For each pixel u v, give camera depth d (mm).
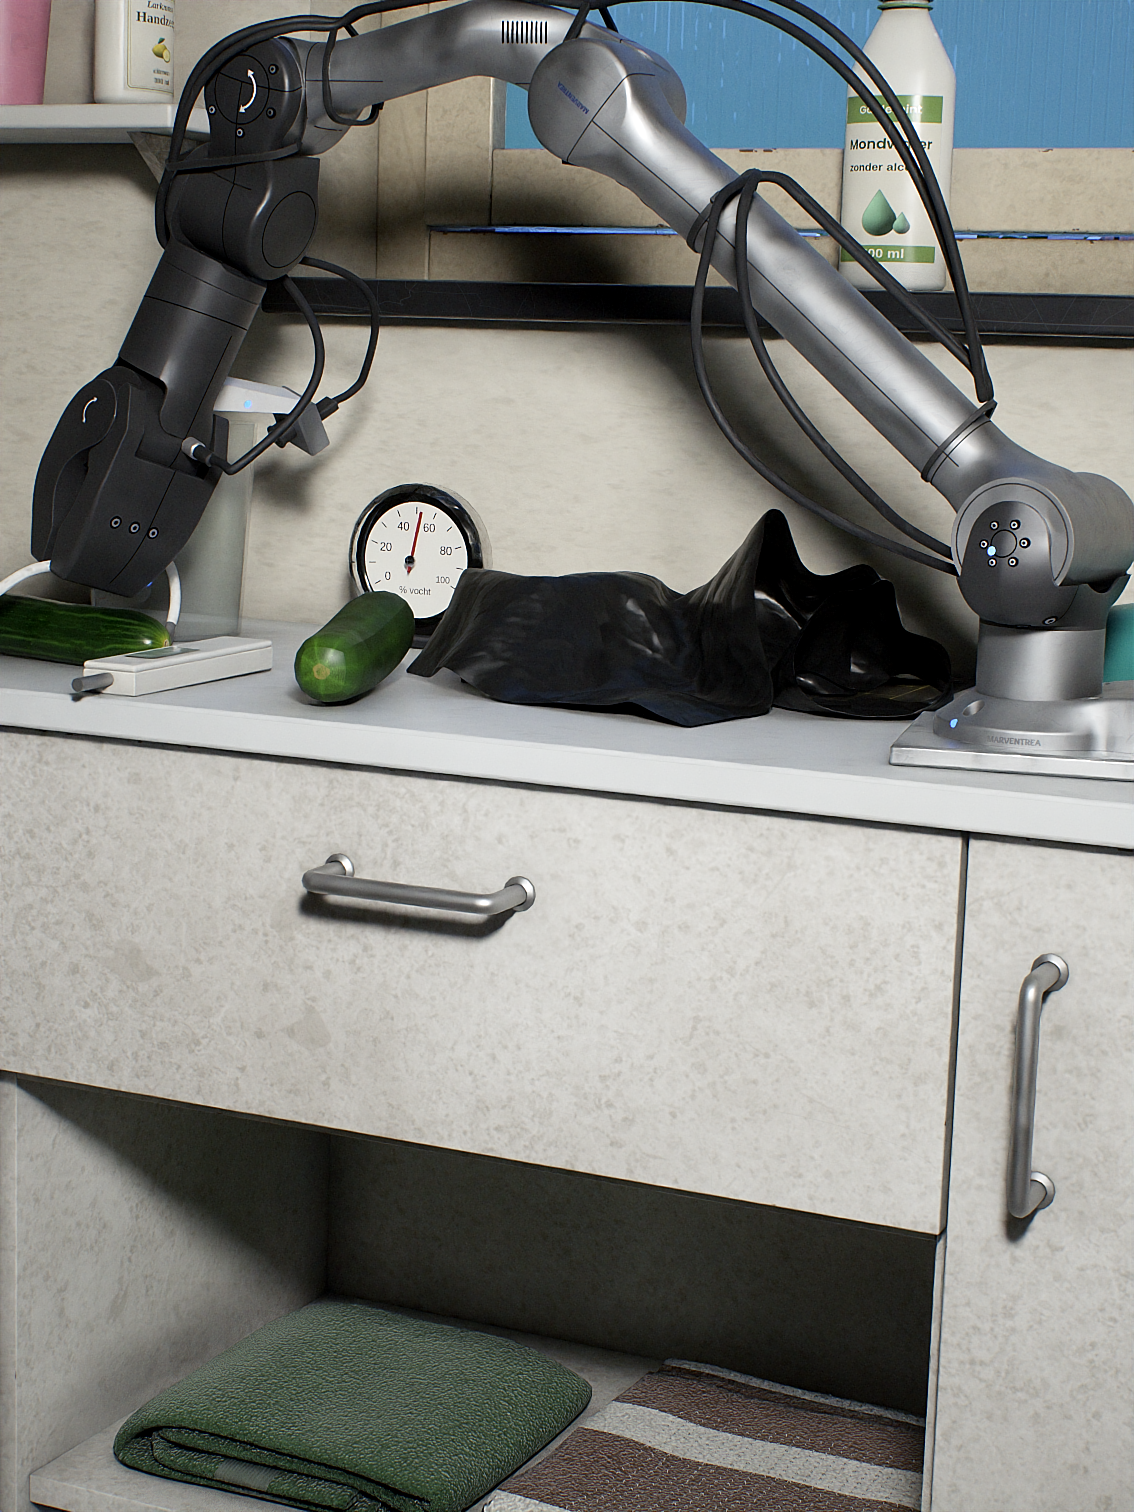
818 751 1372
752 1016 1350
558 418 1811
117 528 1592
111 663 1496
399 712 1464
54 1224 1633
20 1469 1625
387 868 1431
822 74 1810
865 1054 1326
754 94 1829
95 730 1486
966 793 1274
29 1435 1630
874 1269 1773
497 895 1368
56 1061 1543
